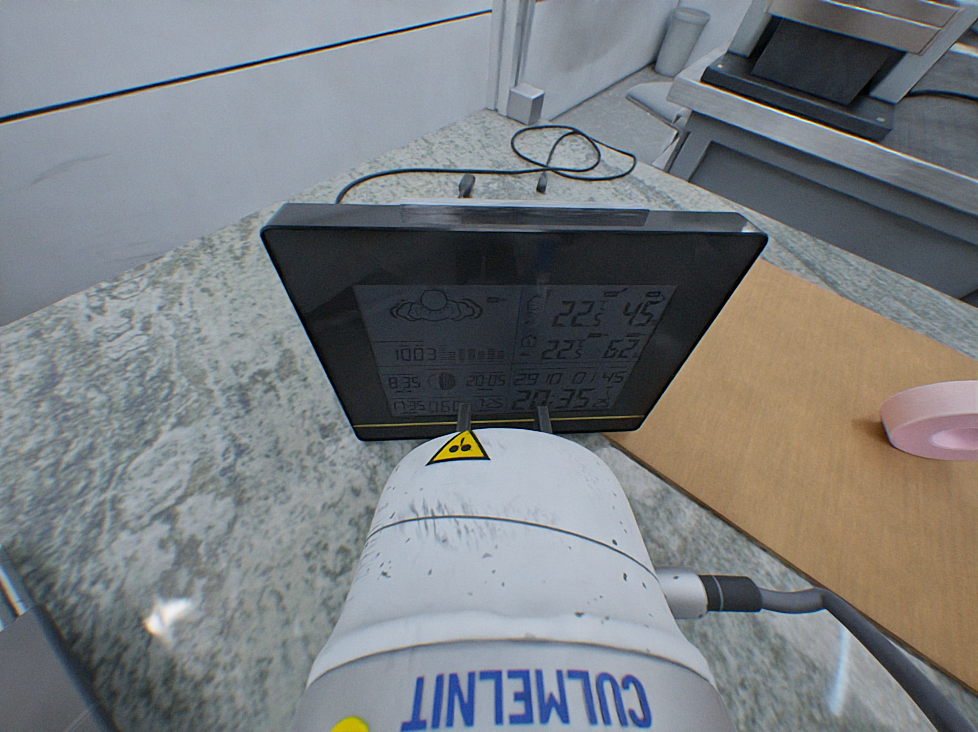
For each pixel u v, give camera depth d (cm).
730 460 23.7
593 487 8.5
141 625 16.4
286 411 22.9
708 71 59.5
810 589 8.6
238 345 25.3
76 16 69.8
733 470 23.3
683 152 71.0
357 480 20.9
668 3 297.9
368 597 6.6
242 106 99.7
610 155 47.6
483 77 170.3
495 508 7.4
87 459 20.1
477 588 6.0
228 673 15.8
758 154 64.1
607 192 42.2
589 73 254.4
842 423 26.3
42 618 14.3
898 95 56.8
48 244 84.2
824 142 55.4
